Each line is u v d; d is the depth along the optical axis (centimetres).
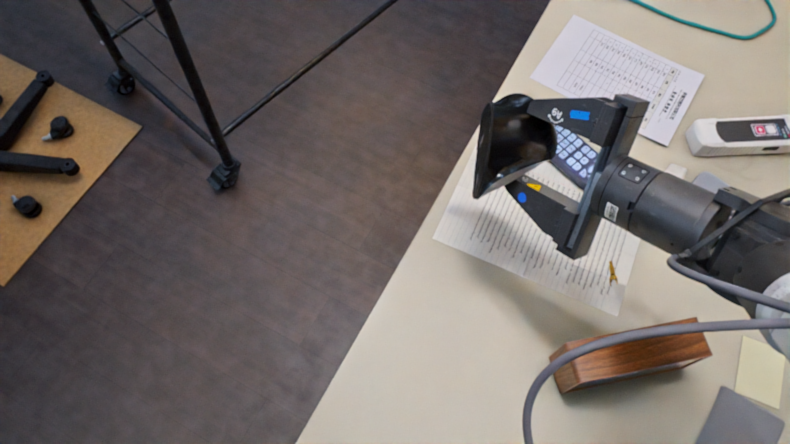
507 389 65.1
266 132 176.4
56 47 188.5
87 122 175.7
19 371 144.4
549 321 68.6
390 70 187.7
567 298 69.9
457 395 64.7
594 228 53.1
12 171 165.3
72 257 157.7
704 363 66.9
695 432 63.6
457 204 74.9
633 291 70.4
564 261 71.9
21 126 170.5
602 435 63.3
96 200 165.2
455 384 65.2
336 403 64.0
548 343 67.5
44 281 154.6
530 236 73.2
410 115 180.4
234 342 149.0
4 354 146.1
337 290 155.6
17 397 141.8
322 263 158.8
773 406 64.9
